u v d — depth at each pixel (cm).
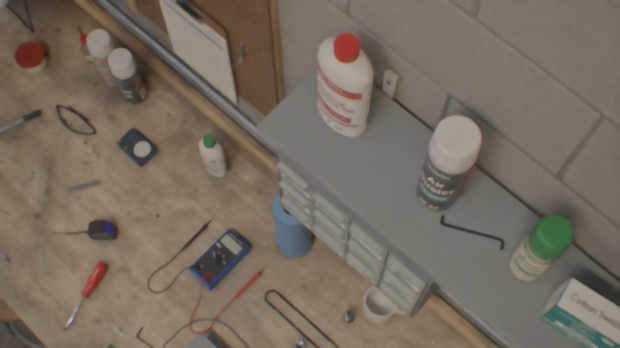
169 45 204.5
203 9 158.8
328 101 119.9
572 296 107.9
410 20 110.0
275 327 196.5
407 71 121.7
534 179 117.3
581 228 117.3
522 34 93.5
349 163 125.2
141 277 201.6
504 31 95.7
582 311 107.1
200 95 213.6
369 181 124.0
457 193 117.2
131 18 211.7
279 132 127.3
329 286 200.5
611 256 116.6
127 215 208.0
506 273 118.1
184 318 197.5
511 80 102.5
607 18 80.4
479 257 119.1
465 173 109.4
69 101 221.2
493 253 119.3
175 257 203.6
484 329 187.3
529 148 111.6
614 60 84.4
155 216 207.9
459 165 105.3
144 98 220.2
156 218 207.7
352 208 122.6
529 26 91.3
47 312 198.0
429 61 114.5
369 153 125.8
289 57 152.0
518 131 110.5
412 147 126.2
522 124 108.4
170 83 221.7
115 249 204.5
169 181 211.7
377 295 198.9
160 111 219.7
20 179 212.1
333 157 125.6
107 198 209.9
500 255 119.2
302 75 153.9
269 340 195.3
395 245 120.5
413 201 122.7
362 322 196.9
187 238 205.5
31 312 198.0
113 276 201.7
